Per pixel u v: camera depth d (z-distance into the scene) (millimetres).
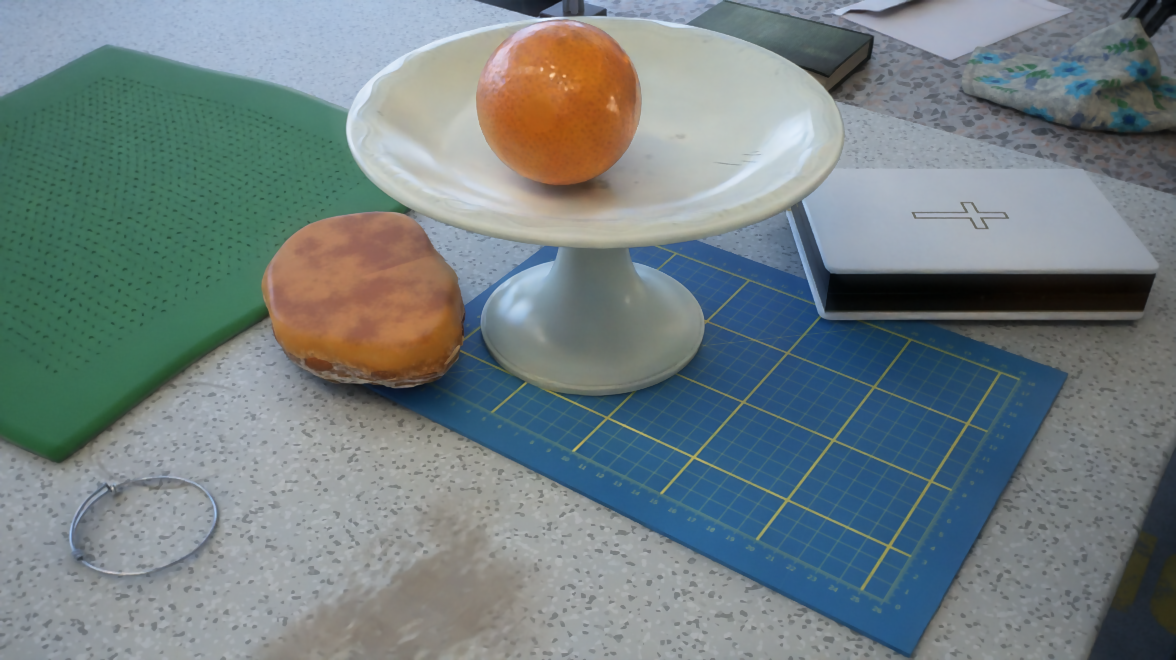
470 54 621
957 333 641
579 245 467
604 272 597
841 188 699
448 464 553
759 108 585
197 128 822
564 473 545
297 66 918
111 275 672
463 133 567
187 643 467
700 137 567
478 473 548
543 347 606
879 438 567
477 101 503
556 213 503
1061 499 538
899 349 625
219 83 879
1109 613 1596
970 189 699
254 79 886
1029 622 480
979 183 706
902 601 485
